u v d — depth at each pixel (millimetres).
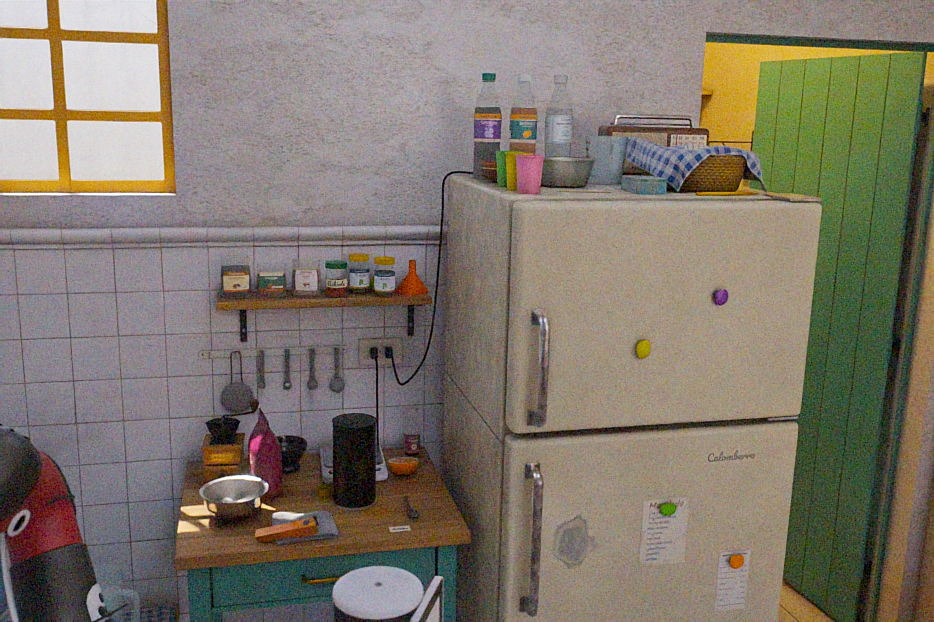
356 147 2300
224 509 1971
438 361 2467
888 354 3005
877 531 3135
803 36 2533
